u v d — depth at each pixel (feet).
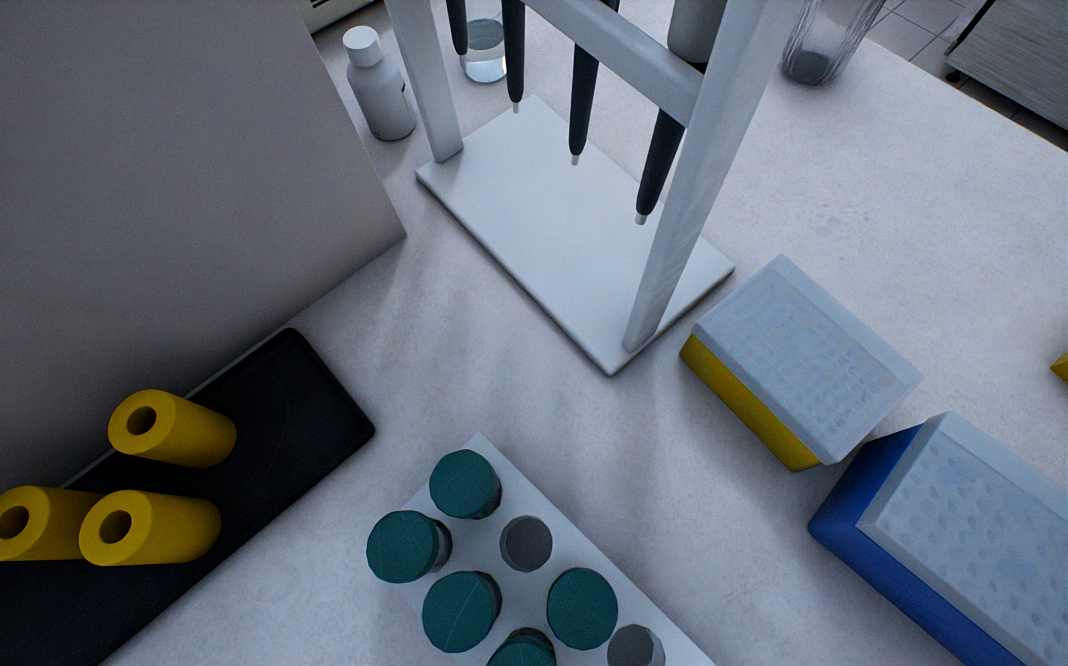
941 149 1.587
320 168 1.130
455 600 0.780
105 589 1.141
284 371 1.335
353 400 1.290
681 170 0.689
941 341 1.339
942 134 1.610
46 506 0.991
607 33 0.701
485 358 1.350
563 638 0.758
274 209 1.121
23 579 1.153
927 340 1.341
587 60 0.856
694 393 1.299
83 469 1.260
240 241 1.117
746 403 1.185
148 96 0.809
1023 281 1.402
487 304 1.412
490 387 1.318
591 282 1.387
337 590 1.141
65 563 1.164
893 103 1.665
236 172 1.000
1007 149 1.581
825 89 1.696
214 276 1.133
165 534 1.011
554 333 1.373
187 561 1.137
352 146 1.149
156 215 0.949
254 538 1.188
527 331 1.377
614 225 1.458
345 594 1.137
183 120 0.869
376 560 0.805
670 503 1.197
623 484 1.216
